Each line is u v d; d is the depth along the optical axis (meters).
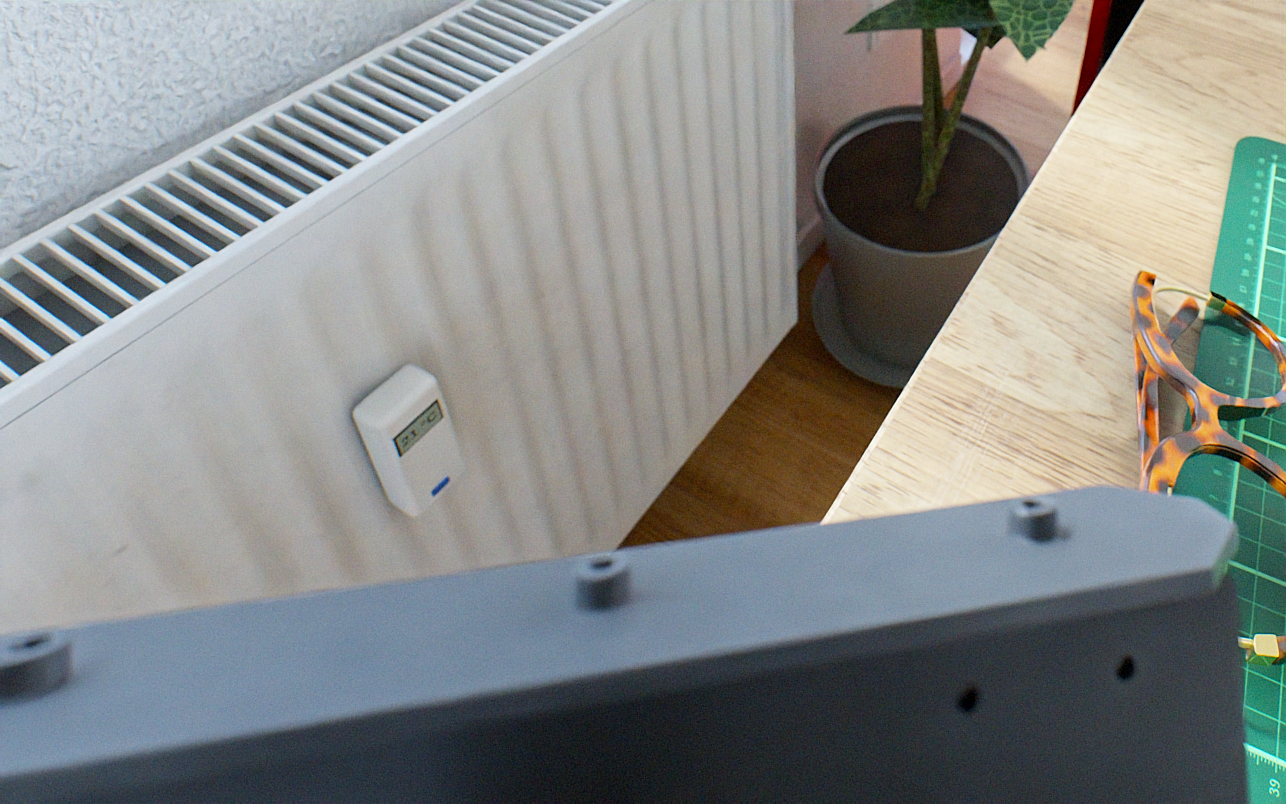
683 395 0.900
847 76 1.325
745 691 0.075
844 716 0.077
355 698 0.062
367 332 0.532
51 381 0.389
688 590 0.077
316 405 0.517
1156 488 0.297
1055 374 0.366
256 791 0.066
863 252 1.066
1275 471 0.314
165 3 0.501
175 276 0.466
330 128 0.530
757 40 0.834
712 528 1.028
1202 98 0.524
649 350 0.818
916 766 0.078
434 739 0.069
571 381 0.732
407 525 0.614
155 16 0.499
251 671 0.066
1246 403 0.335
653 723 0.073
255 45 0.552
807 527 0.089
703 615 0.073
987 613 0.073
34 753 0.057
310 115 0.535
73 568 0.425
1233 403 0.333
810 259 1.359
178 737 0.058
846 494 0.320
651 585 0.078
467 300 0.599
